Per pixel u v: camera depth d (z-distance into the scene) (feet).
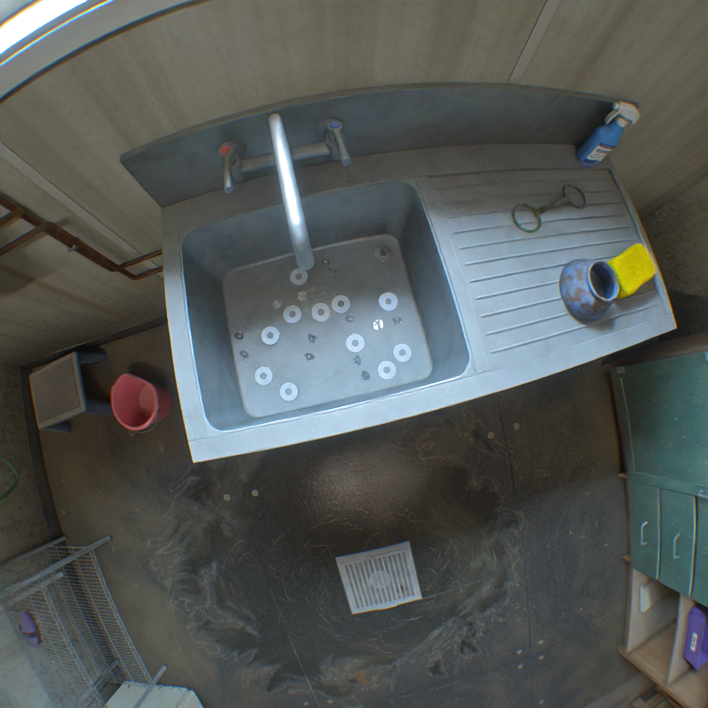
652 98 1.804
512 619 4.539
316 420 2.162
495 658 4.411
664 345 4.441
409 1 1.173
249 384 3.003
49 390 4.226
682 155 2.685
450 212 2.398
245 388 2.998
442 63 1.643
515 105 1.985
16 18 0.743
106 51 1.007
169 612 4.513
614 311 2.314
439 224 2.348
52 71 0.946
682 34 1.066
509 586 4.643
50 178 1.607
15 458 4.144
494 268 2.342
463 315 2.259
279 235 2.788
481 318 2.291
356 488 4.897
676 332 4.762
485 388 2.195
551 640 4.433
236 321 3.078
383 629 4.547
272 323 3.077
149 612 4.493
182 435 4.971
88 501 4.765
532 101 1.935
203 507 4.820
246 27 1.182
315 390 3.001
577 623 4.471
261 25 1.194
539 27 1.302
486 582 4.664
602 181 2.490
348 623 4.564
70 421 4.957
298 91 1.725
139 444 4.936
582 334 2.284
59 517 4.691
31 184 1.557
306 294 3.055
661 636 3.845
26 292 2.751
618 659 4.252
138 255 3.023
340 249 3.175
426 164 2.420
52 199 1.795
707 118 1.908
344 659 4.447
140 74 1.232
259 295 3.111
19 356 4.351
